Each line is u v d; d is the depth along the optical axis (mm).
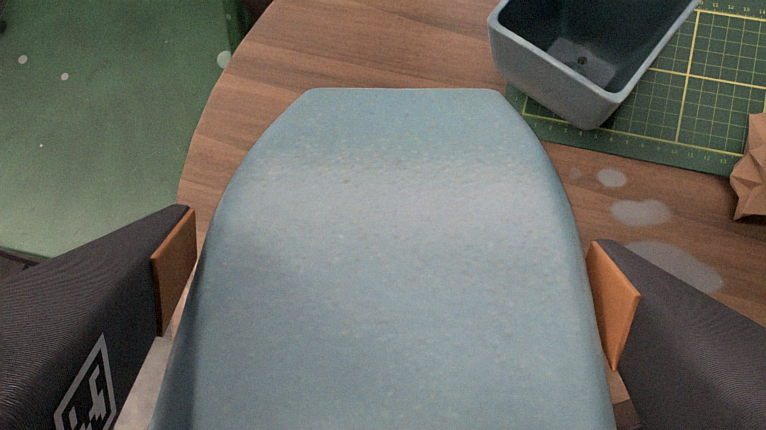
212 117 460
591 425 109
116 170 759
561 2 415
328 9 471
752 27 421
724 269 386
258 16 1164
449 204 130
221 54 757
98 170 762
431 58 449
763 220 391
